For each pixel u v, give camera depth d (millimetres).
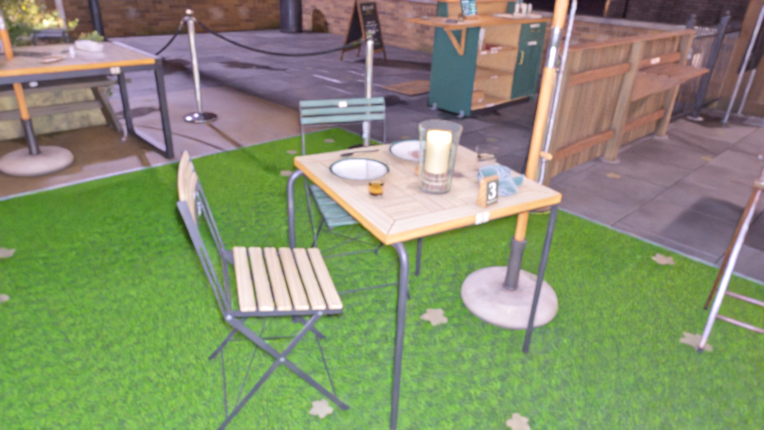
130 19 9404
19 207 3147
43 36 4256
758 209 3640
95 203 3238
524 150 4583
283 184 3653
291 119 5114
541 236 3138
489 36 5829
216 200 3350
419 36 9437
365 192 1730
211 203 3319
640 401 1954
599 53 3714
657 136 5160
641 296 2575
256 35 10379
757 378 2105
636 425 1855
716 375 2109
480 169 1763
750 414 1928
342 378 1995
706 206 3645
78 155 3959
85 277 2523
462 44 5223
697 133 5353
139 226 3002
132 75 6556
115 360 2022
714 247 3093
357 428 1776
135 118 4895
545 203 1769
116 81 4336
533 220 3319
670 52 4706
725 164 4496
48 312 2266
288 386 1944
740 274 2819
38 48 3773
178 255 2739
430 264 2774
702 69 4411
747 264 2927
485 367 2087
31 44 4498
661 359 2181
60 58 3399
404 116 5412
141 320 2248
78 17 8836
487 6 5896
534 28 5710
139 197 3352
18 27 4080
